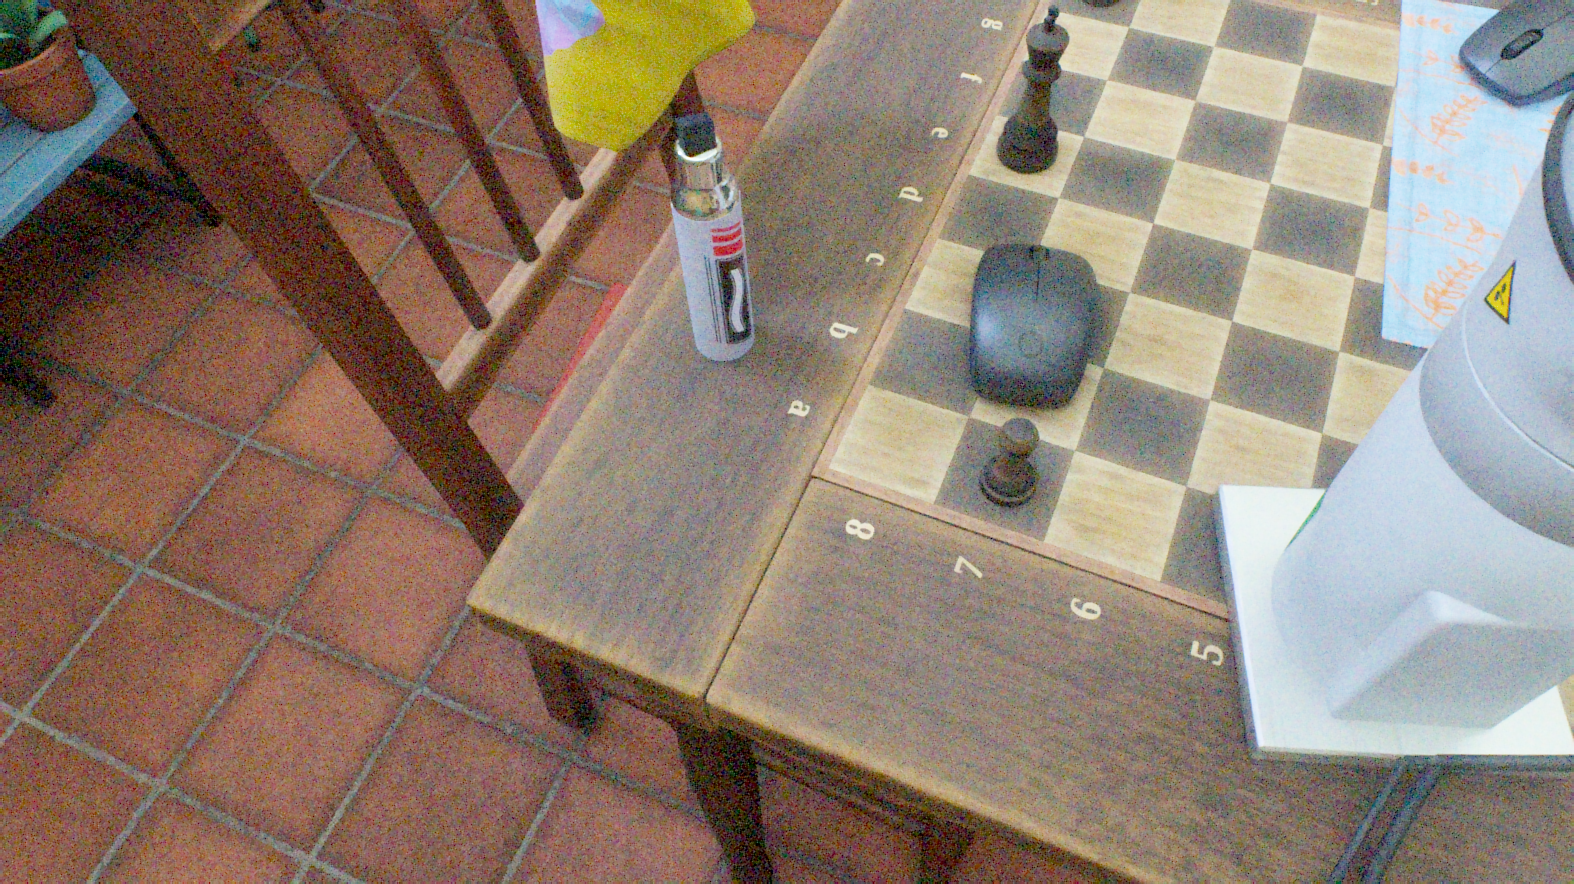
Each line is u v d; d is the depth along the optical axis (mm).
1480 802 430
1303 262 580
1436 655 378
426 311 1562
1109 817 433
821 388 549
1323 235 589
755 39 1854
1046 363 519
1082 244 593
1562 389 282
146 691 1272
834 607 485
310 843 1172
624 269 1590
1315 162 619
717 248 492
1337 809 431
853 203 616
